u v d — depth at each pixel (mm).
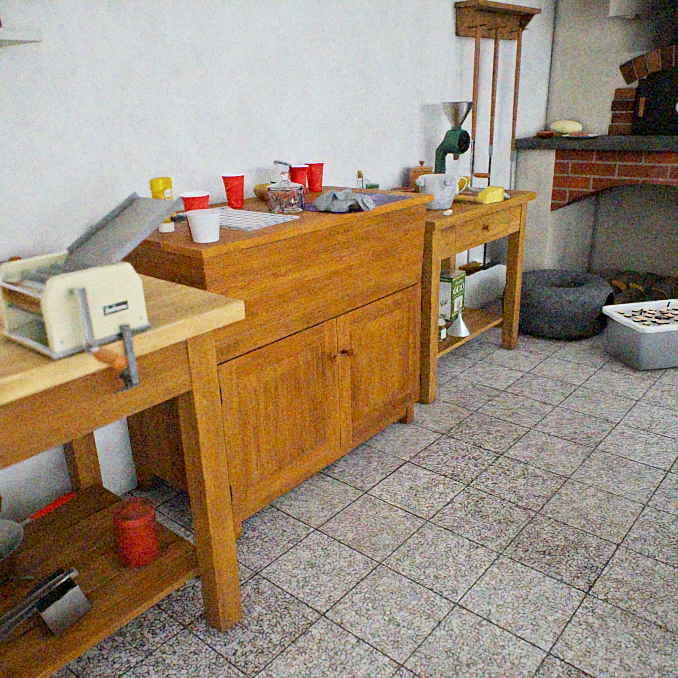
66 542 1724
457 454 2397
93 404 1215
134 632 1648
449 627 1630
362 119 2770
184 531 2022
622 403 2744
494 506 2093
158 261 1743
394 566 1843
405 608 1693
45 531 1771
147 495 2211
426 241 2545
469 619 1652
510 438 2496
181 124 2094
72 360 1103
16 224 1767
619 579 1772
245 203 2249
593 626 1621
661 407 2700
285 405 1980
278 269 1823
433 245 2535
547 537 1942
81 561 1651
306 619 1668
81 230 1912
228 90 2209
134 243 1171
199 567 1607
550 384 2938
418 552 1895
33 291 1087
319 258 1948
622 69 3759
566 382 2953
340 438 2241
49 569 1627
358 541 1949
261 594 1756
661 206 4213
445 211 2583
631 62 3724
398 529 1997
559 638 1589
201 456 1447
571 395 2828
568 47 3924
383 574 1814
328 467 2340
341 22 2554
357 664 1533
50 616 1402
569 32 3897
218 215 1647
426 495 2160
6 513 1921
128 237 1206
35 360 1092
